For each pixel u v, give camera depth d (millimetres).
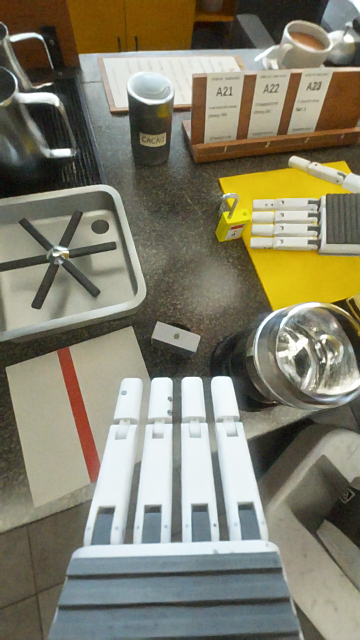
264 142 426
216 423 145
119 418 146
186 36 1401
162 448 130
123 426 143
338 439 850
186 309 347
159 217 387
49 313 316
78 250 309
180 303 348
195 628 71
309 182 445
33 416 272
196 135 409
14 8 375
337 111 453
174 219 389
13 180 332
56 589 923
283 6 1093
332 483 950
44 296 287
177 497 1065
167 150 405
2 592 901
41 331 270
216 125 405
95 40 1305
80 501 266
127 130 433
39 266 332
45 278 293
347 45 531
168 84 340
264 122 425
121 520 105
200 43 1714
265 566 84
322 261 396
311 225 338
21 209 324
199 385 163
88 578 82
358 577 623
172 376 317
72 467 263
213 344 337
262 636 71
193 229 388
